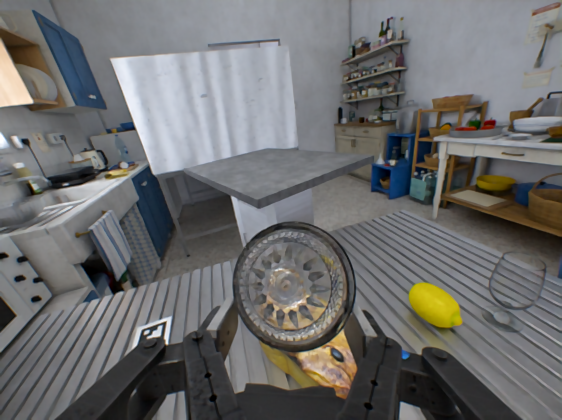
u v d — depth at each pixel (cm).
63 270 97.8
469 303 48.6
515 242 170.7
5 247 82.0
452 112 230.9
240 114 185.4
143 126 166.1
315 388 7.5
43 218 107.2
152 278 187.5
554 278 51.5
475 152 165.7
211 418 5.8
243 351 45.7
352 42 345.0
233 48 423.4
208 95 173.1
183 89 166.1
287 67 184.6
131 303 64.6
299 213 127.9
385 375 7.2
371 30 304.7
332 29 334.6
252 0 293.3
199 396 6.4
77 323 59.2
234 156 179.0
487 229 190.5
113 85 281.1
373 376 7.2
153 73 158.0
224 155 192.7
